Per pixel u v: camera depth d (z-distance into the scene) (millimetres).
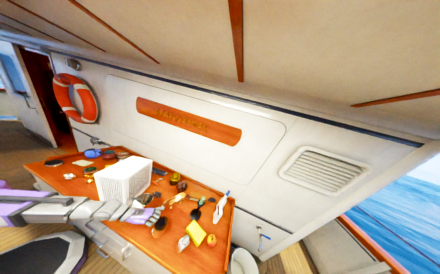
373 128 489
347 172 548
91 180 678
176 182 868
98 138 1285
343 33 198
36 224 879
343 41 212
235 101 643
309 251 1325
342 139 538
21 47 1165
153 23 328
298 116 565
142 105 862
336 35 205
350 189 601
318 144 579
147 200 570
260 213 868
